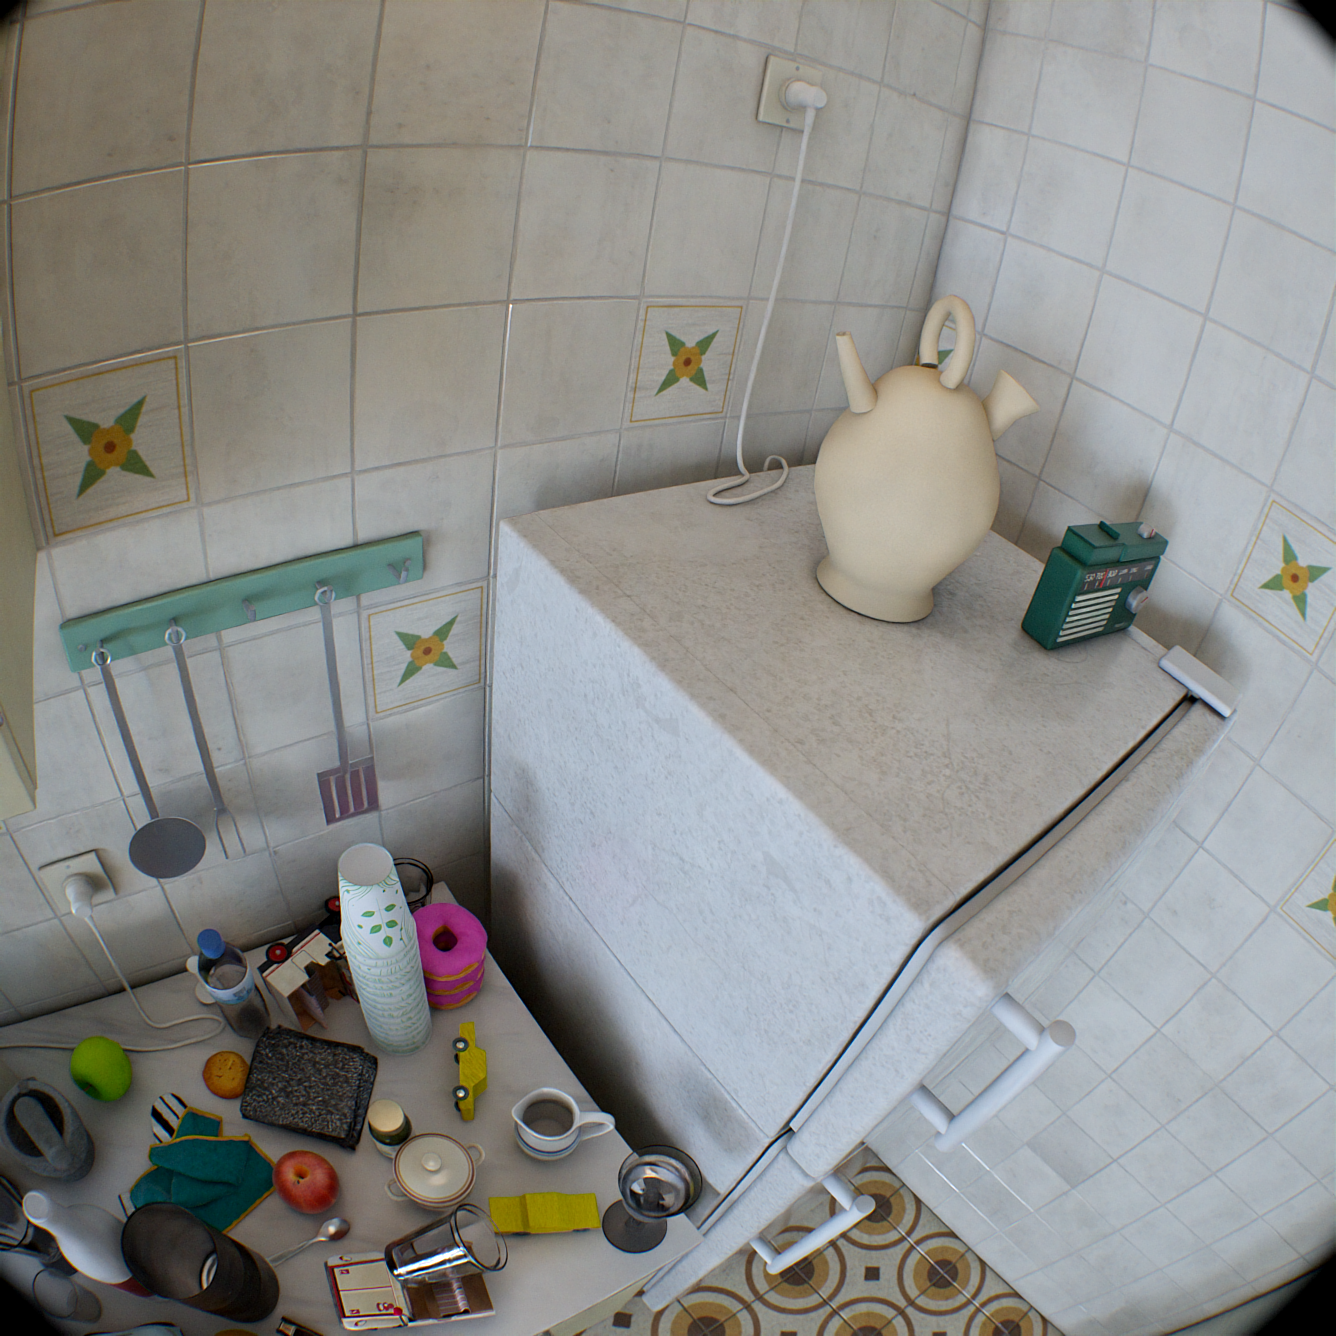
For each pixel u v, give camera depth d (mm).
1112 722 654
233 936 923
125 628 625
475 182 613
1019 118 825
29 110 342
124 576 612
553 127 620
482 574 871
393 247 608
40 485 517
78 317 469
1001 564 873
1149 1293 978
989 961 441
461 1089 815
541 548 744
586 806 780
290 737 826
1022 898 484
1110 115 722
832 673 652
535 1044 922
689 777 622
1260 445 722
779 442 1034
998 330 976
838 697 627
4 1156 576
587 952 882
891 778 560
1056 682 693
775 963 590
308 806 893
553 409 806
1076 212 819
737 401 950
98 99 375
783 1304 1294
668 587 720
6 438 440
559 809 834
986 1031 657
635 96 641
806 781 546
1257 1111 818
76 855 709
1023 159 849
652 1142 905
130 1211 596
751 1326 1246
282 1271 605
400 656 862
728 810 591
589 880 822
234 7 394
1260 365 691
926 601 742
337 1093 779
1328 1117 706
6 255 398
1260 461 727
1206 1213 886
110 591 609
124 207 444
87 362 494
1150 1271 981
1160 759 626
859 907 499
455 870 1124
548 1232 720
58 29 314
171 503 609
